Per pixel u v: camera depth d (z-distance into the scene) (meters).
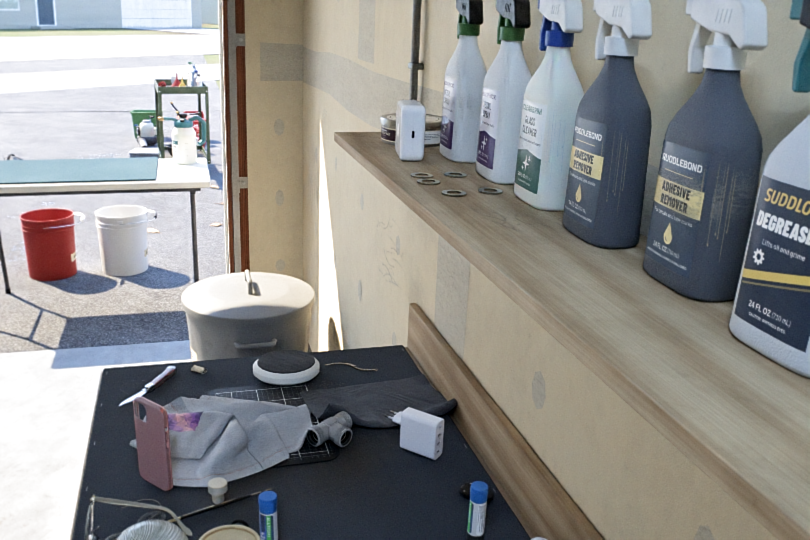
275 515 1.071
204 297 2.708
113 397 1.503
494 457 1.314
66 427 2.972
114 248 4.555
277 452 1.316
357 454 1.347
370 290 2.242
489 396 1.366
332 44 2.613
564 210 0.885
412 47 1.644
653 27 0.845
